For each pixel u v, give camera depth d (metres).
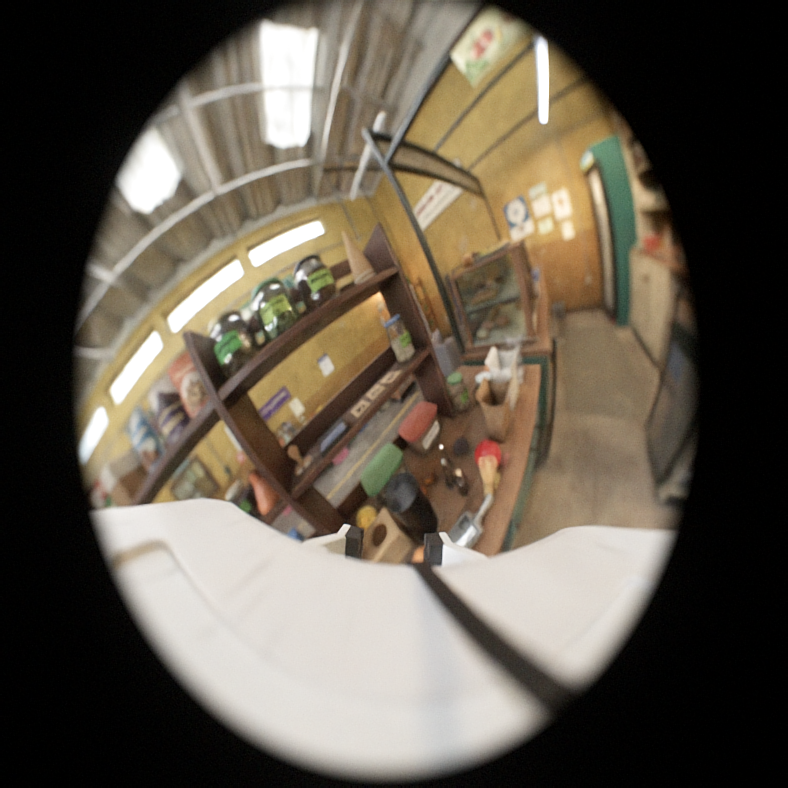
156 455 0.148
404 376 0.527
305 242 2.566
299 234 2.580
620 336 0.676
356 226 3.172
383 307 3.351
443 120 1.347
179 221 0.787
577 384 0.917
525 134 0.785
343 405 0.572
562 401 0.964
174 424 0.190
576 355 1.088
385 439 2.346
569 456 0.673
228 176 1.058
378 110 1.574
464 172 1.289
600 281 0.955
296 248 2.479
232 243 1.753
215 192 0.926
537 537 0.540
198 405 0.234
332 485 2.139
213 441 1.726
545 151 0.742
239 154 0.902
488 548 0.265
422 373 0.721
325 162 1.934
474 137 1.271
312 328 0.409
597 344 0.910
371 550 0.334
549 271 1.585
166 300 1.101
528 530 0.605
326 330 2.925
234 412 0.275
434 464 0.574
